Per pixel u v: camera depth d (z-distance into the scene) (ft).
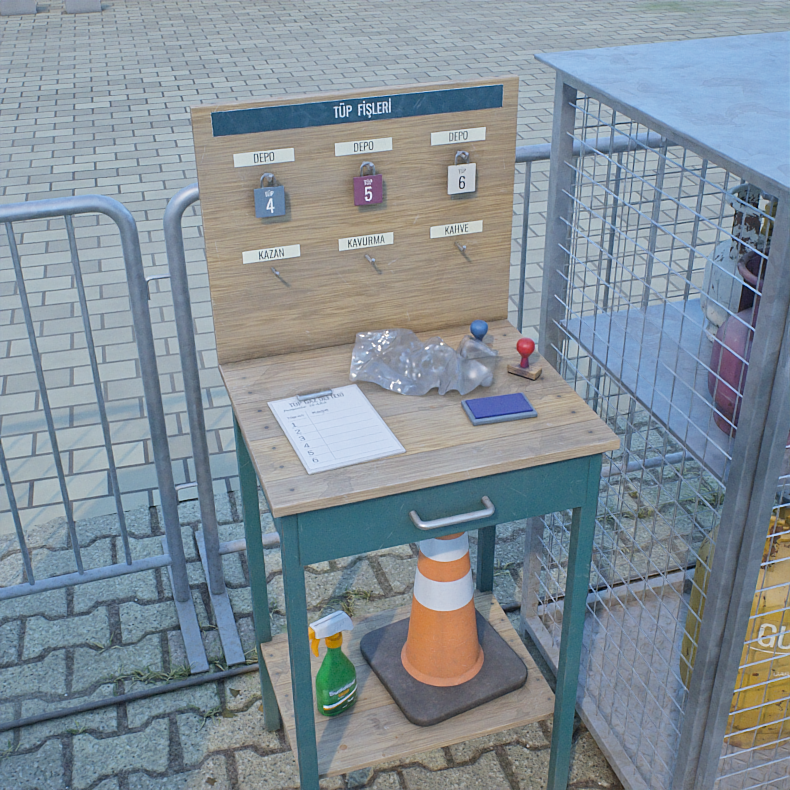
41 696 8.033
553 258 6.819
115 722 7.794
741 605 5.472
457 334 6.503
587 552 5.919
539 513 5.646
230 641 8.458
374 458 5.325
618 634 8.355
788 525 6.813
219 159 5.613
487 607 7.534
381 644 7.126
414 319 6.470
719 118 5.090
